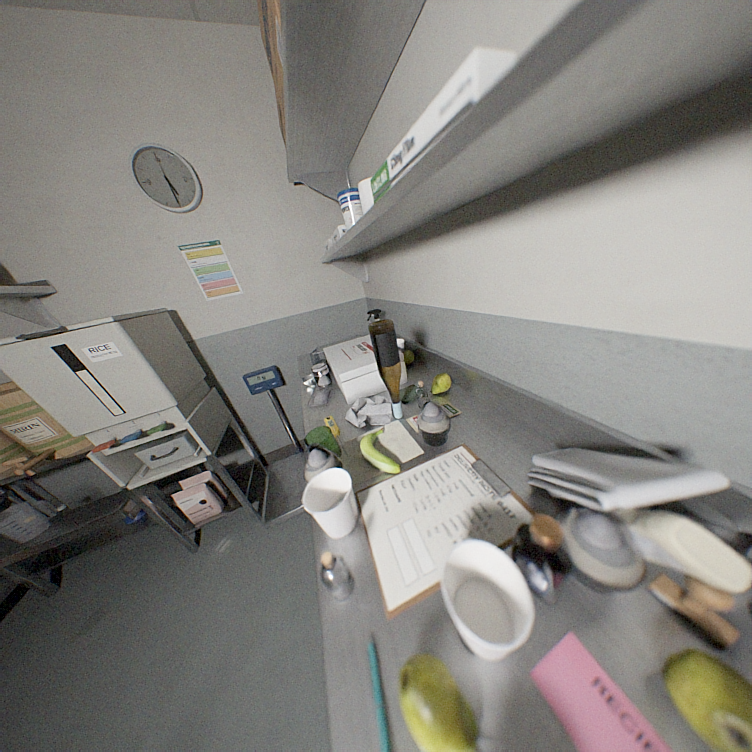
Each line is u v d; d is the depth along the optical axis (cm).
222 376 149.9
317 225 138.9
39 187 96.7
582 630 27.9
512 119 21.0
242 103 109.4
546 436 54.6
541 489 44.3
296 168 108.0
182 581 119.0
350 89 68.7
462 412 69.6
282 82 68.4
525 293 50.3
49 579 134.2
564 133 26.6
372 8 48.7
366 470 56.7
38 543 97.5
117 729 79.6
